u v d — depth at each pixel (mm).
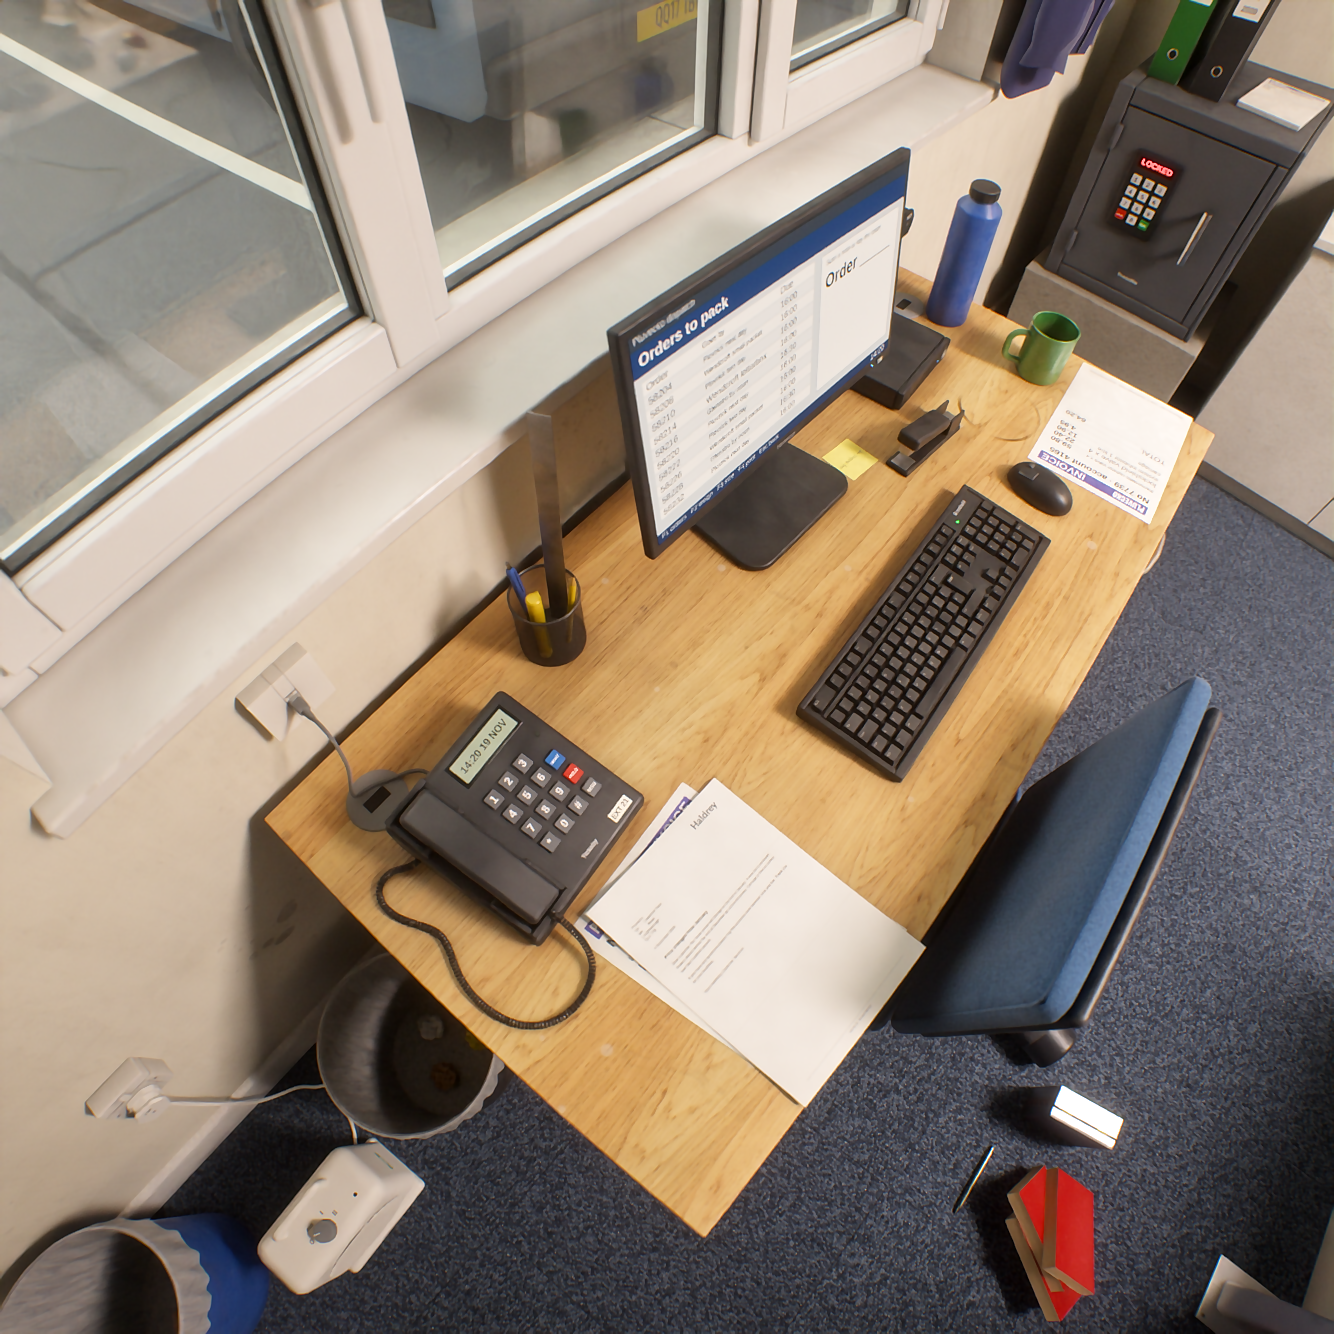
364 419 852
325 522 782
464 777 850
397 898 852
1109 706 1786
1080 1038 1439
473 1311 1216
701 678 984
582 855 849
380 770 920
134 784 729
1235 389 1876
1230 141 1510
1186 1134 1346
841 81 1137
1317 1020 1438
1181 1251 1250
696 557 1070
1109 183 1744
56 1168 961
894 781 922
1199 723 778
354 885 857
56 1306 1030
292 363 755
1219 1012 1453
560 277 974
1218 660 1849
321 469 817
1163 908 1559
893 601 1007
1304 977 1480
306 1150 1334
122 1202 1173
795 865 872
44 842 667
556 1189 1319
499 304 921
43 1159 925
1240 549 2021
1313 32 1575
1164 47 1532
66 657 706
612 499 1117
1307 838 1626
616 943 832
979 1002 777
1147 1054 1420
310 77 556
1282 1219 1269
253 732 840
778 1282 1246
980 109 1387
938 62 1330
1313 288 1589
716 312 749
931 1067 1421
